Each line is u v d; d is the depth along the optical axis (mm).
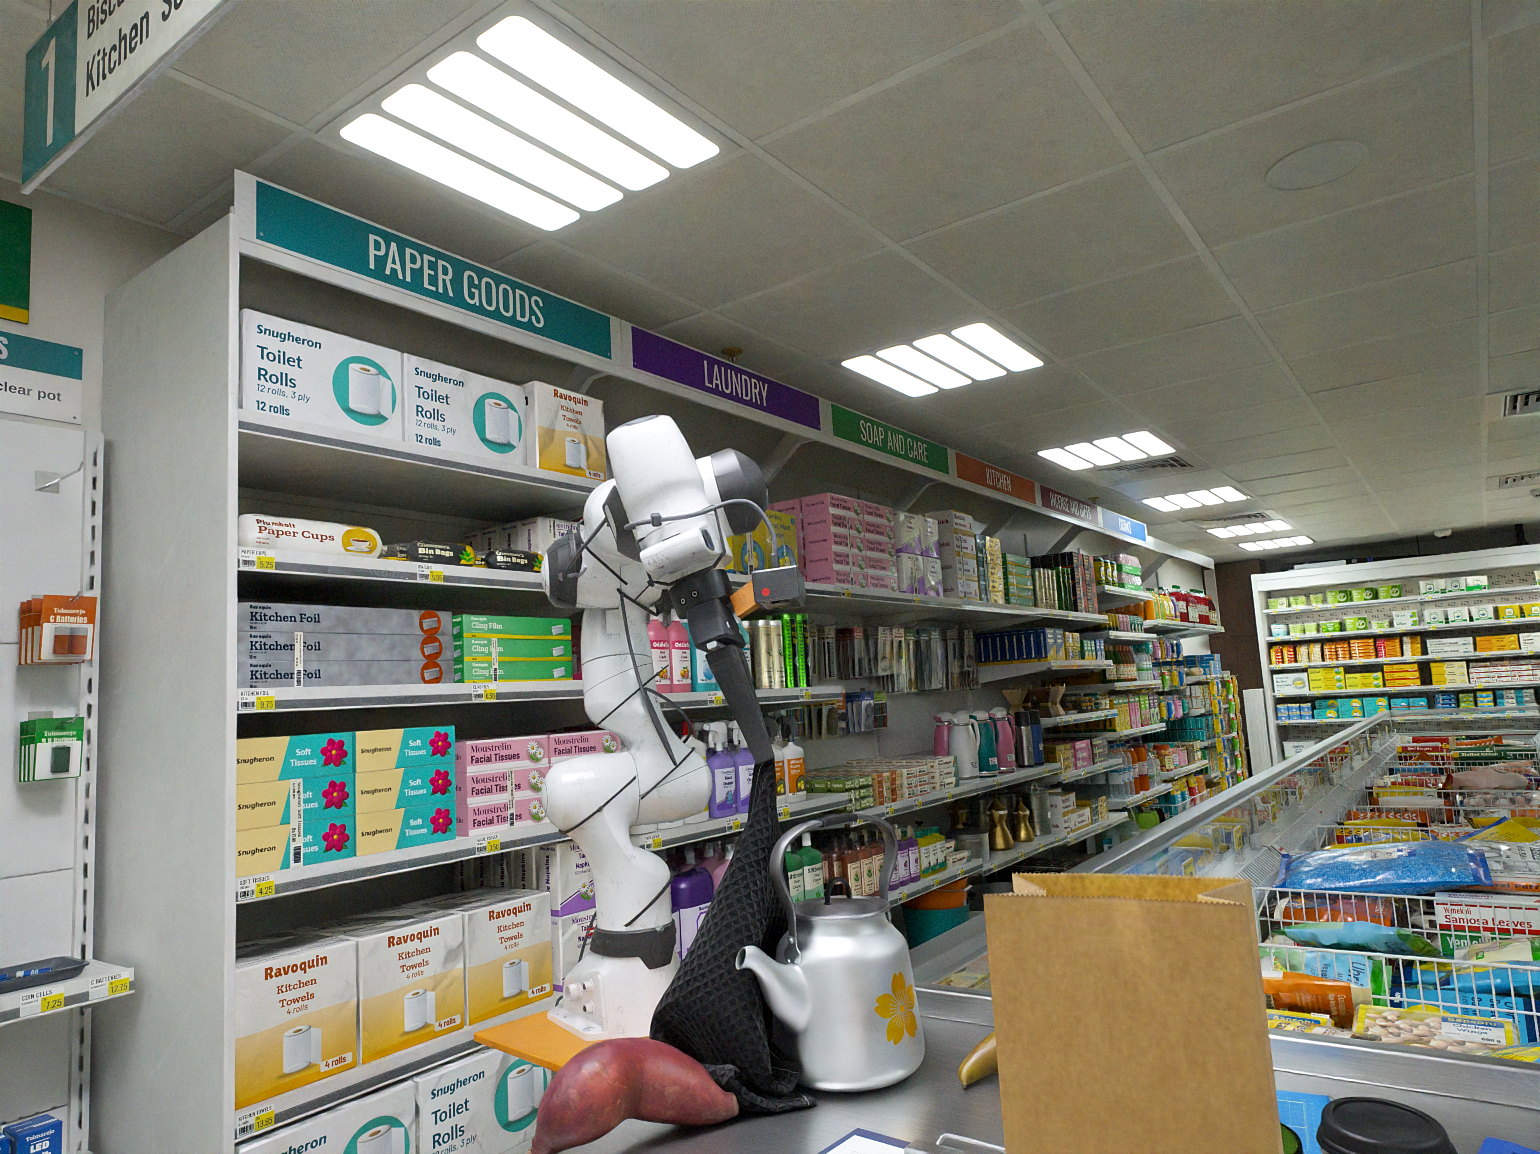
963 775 4147
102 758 1943
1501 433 4970
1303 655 9193
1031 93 1881
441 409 2160
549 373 3090
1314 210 2429
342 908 2298
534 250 2402
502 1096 2033
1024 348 3284
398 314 2666
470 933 2067
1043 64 1795
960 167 2134
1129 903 508
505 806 2175
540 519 2465
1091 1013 507
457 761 2124
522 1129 2064
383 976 1898
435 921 2004
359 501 2430
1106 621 5740
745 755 2896
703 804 1486
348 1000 1836
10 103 1740
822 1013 890
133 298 1992
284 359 1880
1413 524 8066
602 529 1308
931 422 4151
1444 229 2580
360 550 1968
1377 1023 1581
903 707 4593
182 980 1699
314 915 2243
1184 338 3299
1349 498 6636
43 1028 1813
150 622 1856
